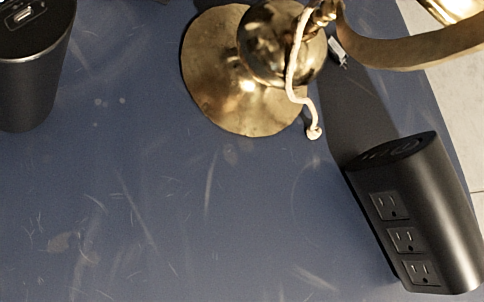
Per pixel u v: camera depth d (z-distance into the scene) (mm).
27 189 268
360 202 393
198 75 335
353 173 359
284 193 359
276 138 363
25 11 161
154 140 317
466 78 539
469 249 320
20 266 258
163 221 310
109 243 289
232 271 328
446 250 322
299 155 370
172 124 325
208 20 346
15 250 258
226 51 343
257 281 336
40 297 261
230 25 353
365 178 351
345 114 400
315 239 365
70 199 281
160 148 318
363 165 355
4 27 156
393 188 331
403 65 163
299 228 360
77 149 289
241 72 339
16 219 262
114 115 305
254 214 344
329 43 396
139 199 304
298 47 276
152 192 310
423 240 332
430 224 321
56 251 271
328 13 255
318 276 361
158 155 316
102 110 301
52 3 166
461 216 317
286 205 358
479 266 322
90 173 290
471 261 321
